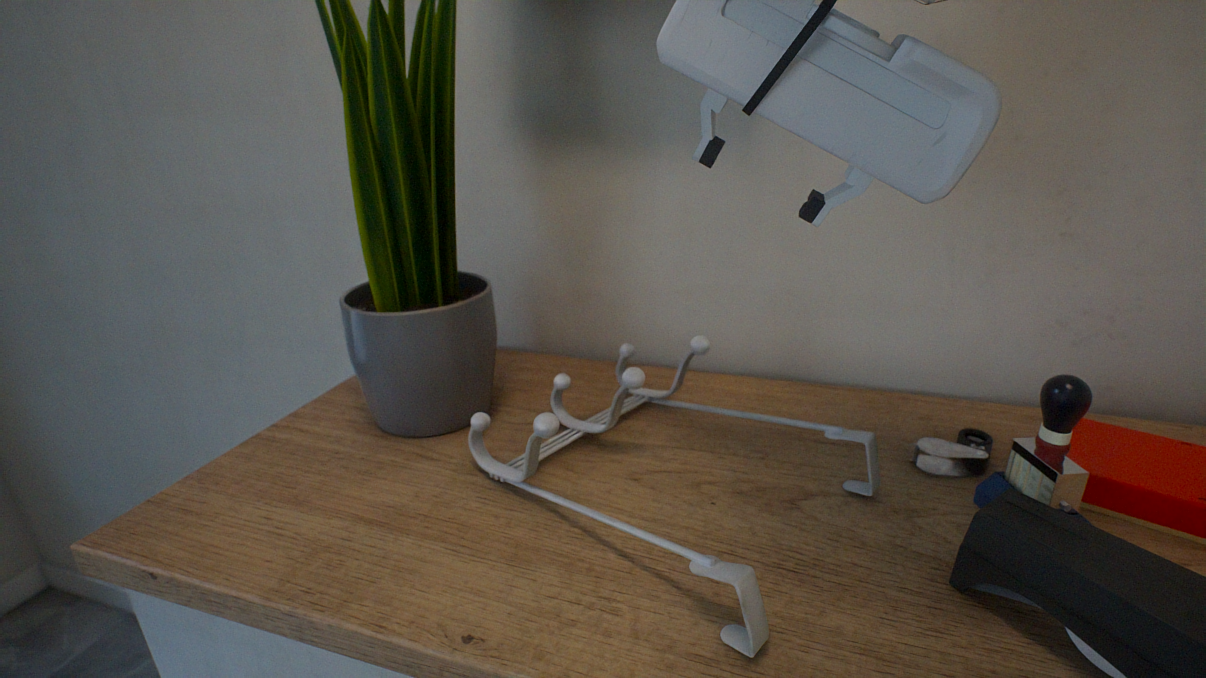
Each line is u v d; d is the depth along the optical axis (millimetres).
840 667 324
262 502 473
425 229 540
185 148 842
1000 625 348
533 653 337
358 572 399
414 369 524
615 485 489
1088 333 575
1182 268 534
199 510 464
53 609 1355
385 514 457
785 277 647
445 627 355
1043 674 317
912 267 604
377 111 481
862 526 434
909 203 585
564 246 714
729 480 492
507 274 751
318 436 570
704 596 375
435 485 492
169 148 851
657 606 368
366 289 601
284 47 738
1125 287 553
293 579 393
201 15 759
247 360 953
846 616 357
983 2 513
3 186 991
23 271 1053
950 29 527
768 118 350
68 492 1267
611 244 695
